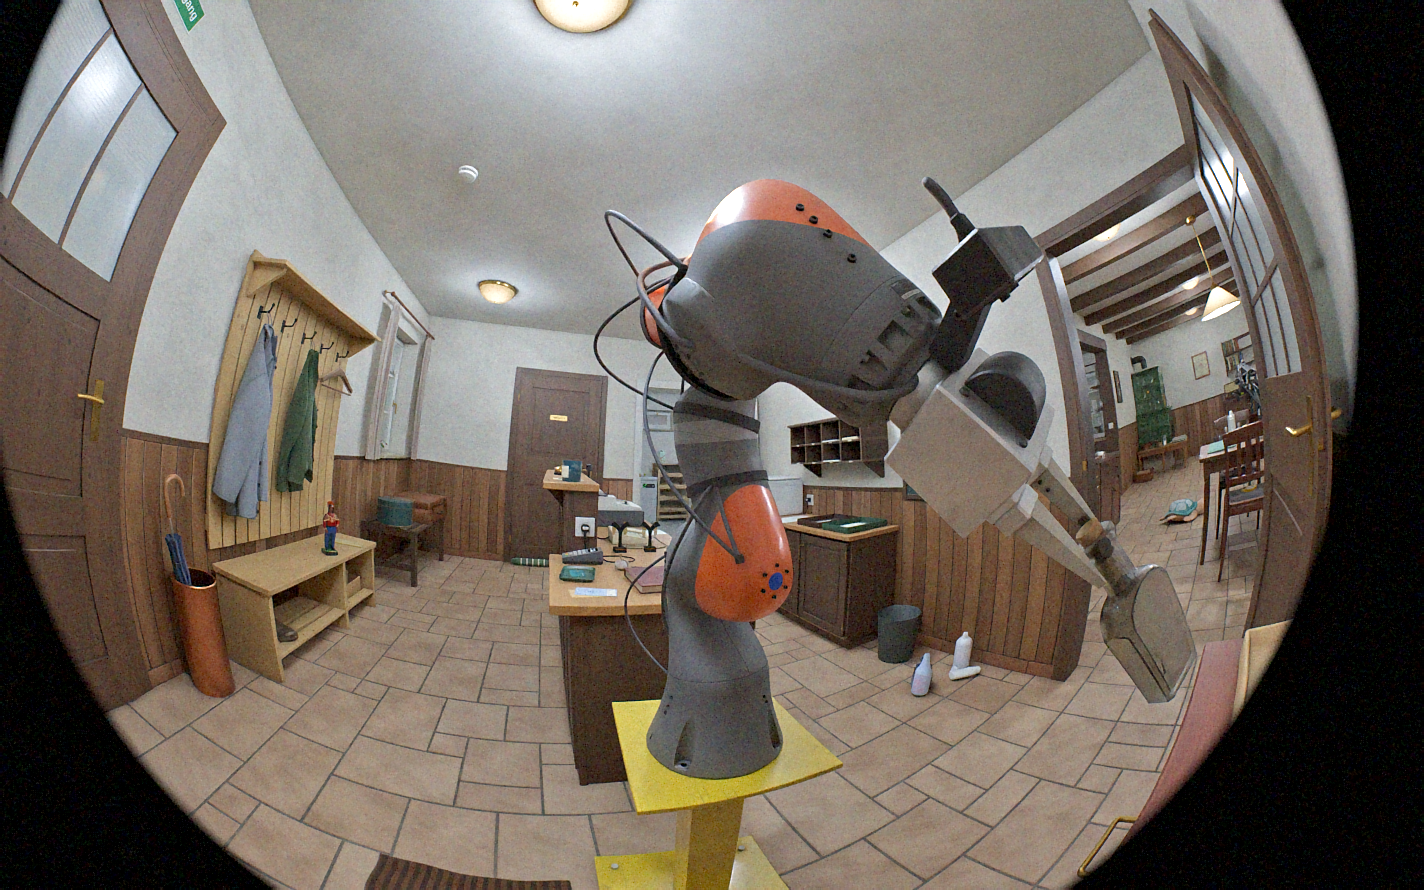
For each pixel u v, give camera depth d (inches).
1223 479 29.67
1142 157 30.63
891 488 84.45
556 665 62.81
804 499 118.34
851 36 43.83
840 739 36.14
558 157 71.23
